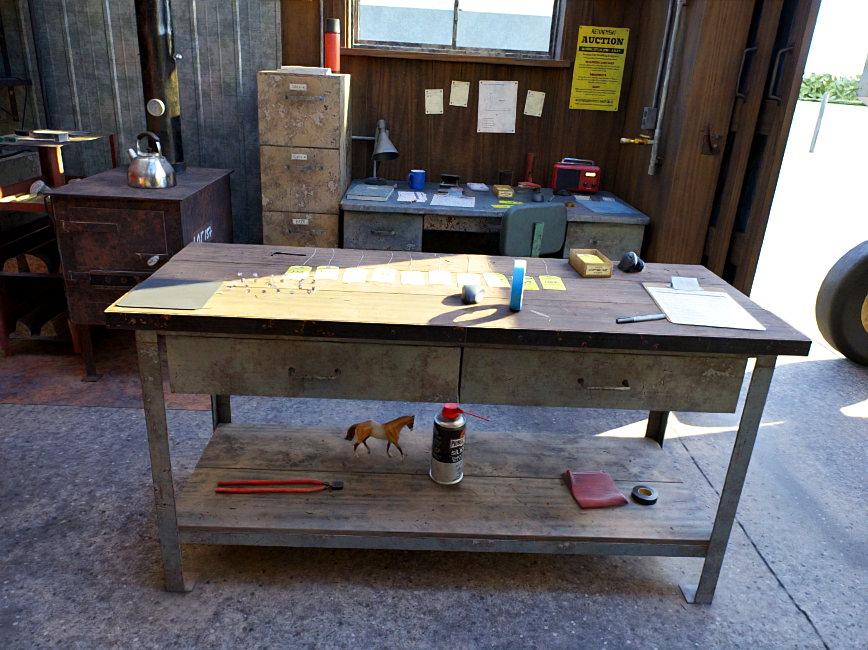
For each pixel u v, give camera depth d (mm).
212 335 1535
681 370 1600
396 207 3146
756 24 2854
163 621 1706
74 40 3545
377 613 1769
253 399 2836
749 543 2122
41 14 3496
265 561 1929
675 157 3019
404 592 1845
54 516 2063
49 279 3794
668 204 3081
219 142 3757
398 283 1746
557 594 1869
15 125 3697
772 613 1846
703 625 1791
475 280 1804
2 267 3027
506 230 2848
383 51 3576
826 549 2115
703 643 1734
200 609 1749
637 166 3521
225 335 1536
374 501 1868
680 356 1587
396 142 3782
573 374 1597
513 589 1878
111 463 2343
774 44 2836
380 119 3734
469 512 1845
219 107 3688
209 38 3558
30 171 3517
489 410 2858
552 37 3759
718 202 3137
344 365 1575
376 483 1949
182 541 1747
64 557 1900
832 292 3383
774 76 2663
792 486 2439
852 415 2999
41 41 3543
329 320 1471
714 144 2953
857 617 1849
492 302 1643
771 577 1981
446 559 1977
